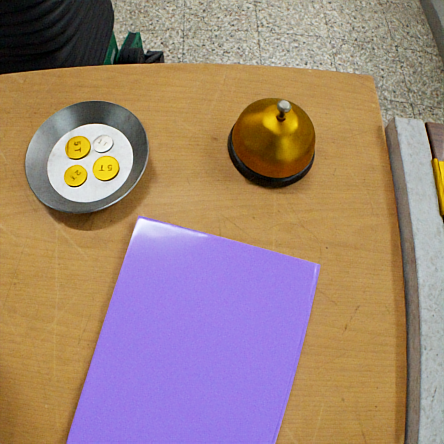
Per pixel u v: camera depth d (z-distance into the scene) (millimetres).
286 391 328
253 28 1483
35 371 361
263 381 332
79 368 358
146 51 1494
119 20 1551
